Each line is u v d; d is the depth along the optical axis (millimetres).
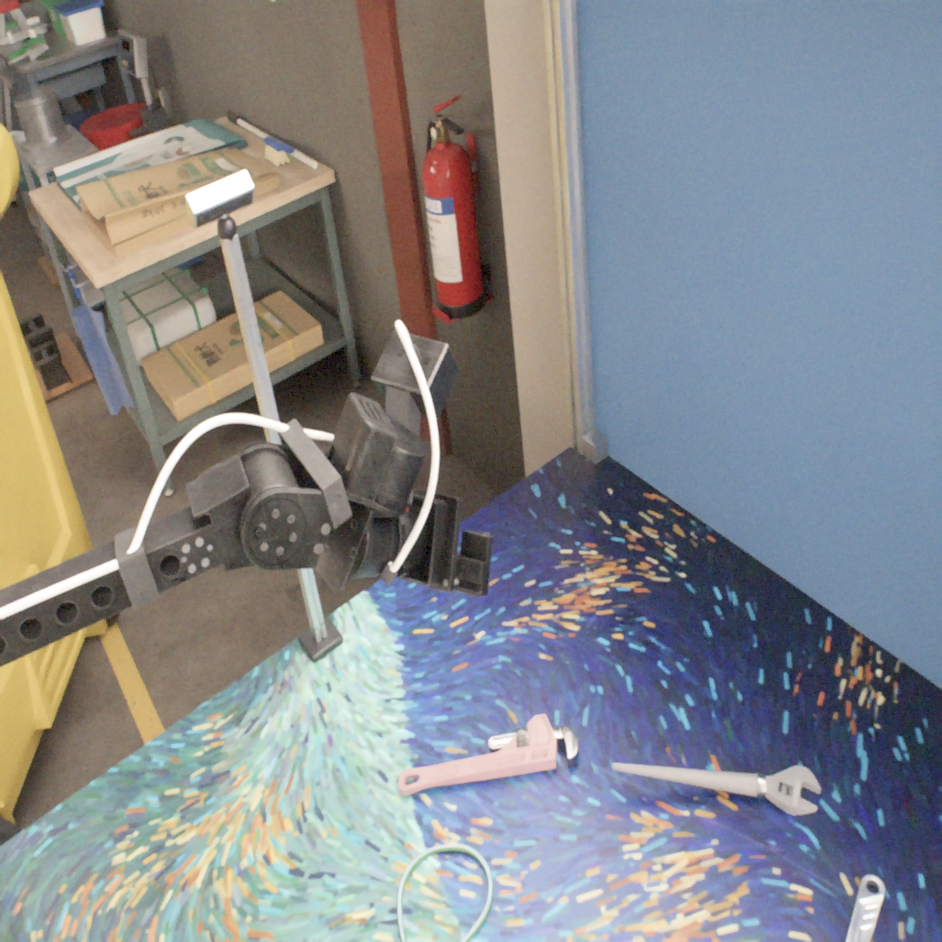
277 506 701
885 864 1101
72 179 3676
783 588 1454
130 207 3022
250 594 2925
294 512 710
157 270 3106
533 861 1172
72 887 1245
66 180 3674
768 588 1459
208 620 2864
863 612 1349
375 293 3444
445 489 3178
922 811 1144
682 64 1297
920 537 1218
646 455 1675
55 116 4013
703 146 1314
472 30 2362
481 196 2588
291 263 4134
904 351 1145
